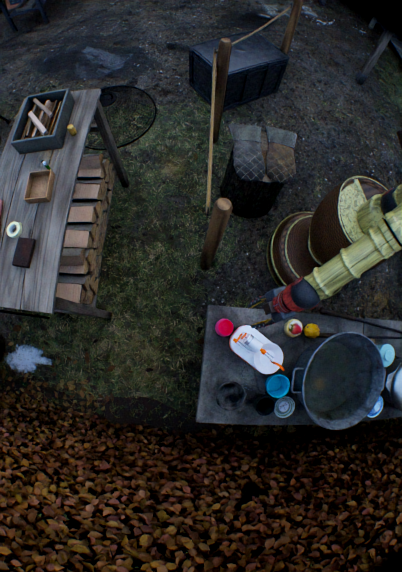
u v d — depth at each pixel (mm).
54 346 1812
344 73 2000
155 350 1786
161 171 1917
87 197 1417
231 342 1215
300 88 1978
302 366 1102
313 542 617
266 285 1802
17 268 963
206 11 2156
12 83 2120
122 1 2241
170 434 1721
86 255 1383
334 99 1958
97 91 1042
